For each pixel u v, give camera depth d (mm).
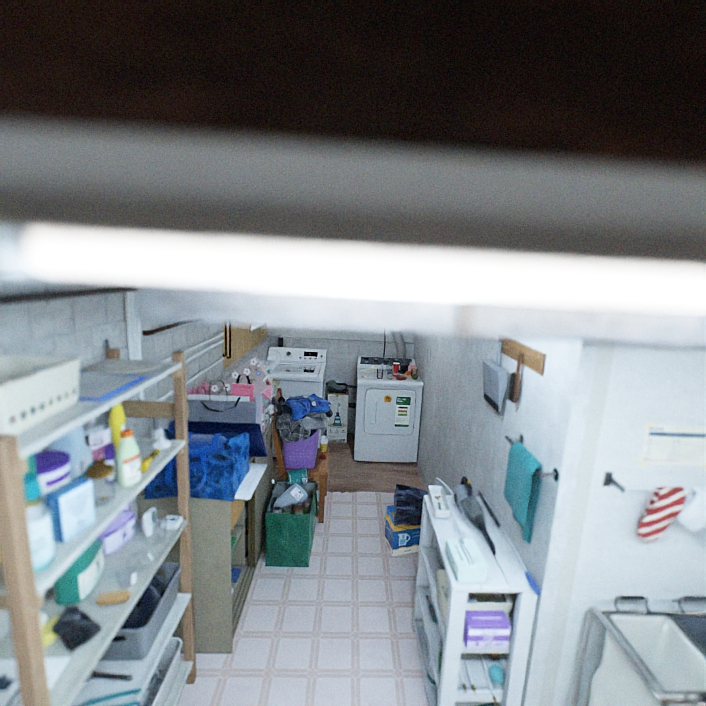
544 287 298
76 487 1108
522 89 273
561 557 1564
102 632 1256
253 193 266
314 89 268
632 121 280
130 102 265
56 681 1105
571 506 1522
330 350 4942
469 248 239
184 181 263
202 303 612
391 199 270
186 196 264
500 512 2048
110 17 255
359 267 288
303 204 268
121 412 1608
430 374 3937
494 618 1667
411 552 3020
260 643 2235
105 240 221
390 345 4961
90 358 1583
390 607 2522
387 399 4228
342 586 2667
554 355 1580
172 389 2325
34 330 1290
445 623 1745
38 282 1298
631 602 1619
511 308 633
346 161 264
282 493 3184
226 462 1962
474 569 1602
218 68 263
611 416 1457
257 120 270
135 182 261
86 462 1379
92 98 263
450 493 2941
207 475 1949
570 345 1469
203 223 239
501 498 2043
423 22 263
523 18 265
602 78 274
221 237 229
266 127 271
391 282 295
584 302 636
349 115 272
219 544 2036
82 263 282
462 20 263
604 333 647
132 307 1825
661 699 1198
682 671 1435
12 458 846
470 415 2613
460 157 267
